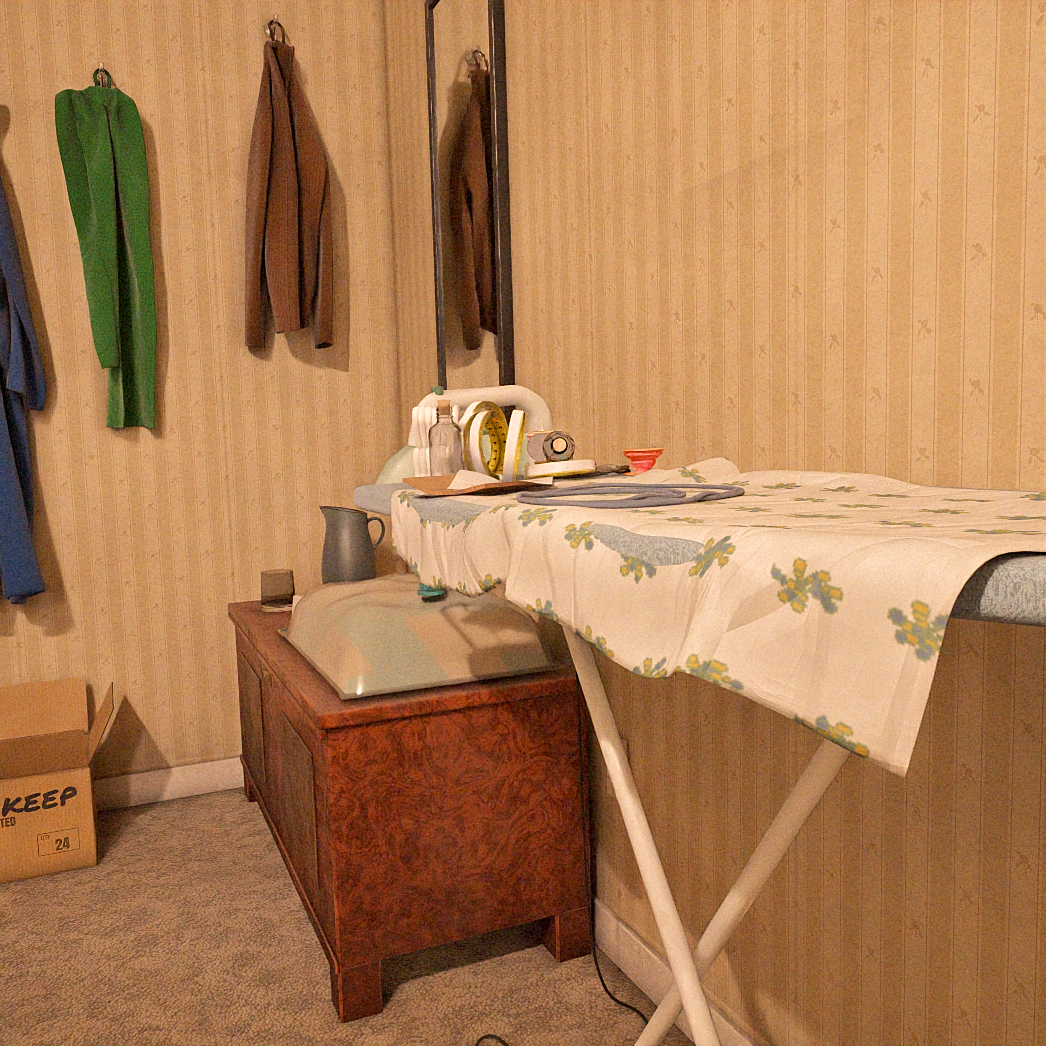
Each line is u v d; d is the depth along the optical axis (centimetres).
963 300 92.7
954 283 93.6
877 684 44.3
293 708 173.8
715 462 101.2
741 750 130.7
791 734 120.8
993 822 93.5
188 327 243.2
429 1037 148.2
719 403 130.1
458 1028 150.2
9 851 204.2
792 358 115.9
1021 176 86.2
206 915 188.2
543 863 165.0
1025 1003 91.5
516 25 181.1
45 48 225.4
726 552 50.5
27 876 206.0
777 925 126.0
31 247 227.5
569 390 170.9
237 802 246.3
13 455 216.4
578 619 63.4
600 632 61.3
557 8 165.5
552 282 174.3
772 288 118.5
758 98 118.5
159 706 247.6
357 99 256.0
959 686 96.2
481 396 134.1
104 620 240.6
